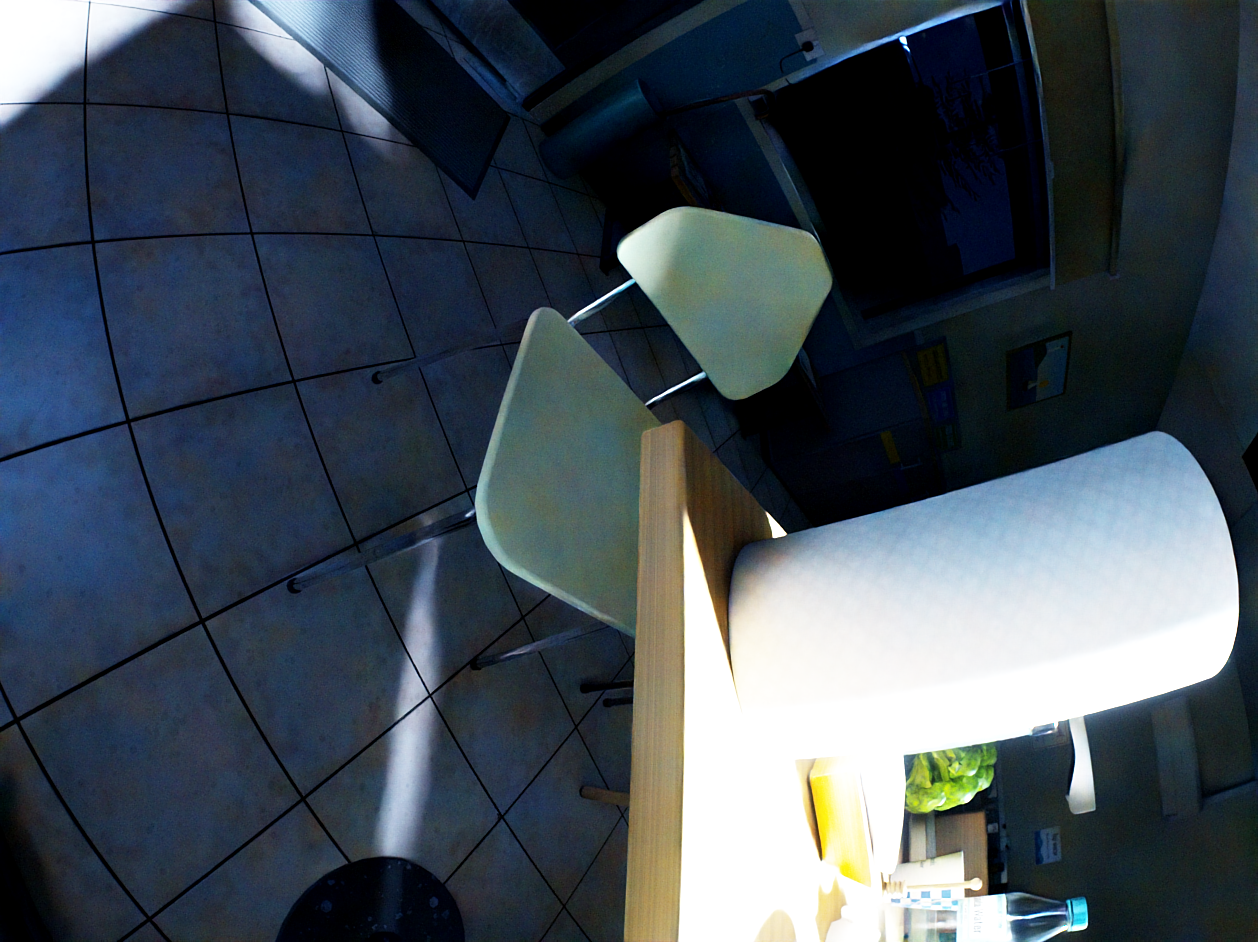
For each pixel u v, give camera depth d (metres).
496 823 0.916
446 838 0.814
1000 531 0.189
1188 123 1.219
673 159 1.656
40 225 0.445
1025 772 2.835
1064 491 0.181
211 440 0.672
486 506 0.534
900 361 2.770
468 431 1.162
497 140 1.555
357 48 1.072
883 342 2.767
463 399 1.172
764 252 0.694
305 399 0.833
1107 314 2.289
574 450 0.690
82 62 0.467
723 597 0.249
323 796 0.664
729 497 0.290
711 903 0.172
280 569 0.726
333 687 0.744
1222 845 1.609
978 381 2.950
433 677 0.913
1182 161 1.381
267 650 0.671
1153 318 2.218
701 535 0.245
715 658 0.226
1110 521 0.159
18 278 0.420
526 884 0.915
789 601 0.233
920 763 0.539
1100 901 2.027
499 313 1.358
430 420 1.075
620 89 1.707
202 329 0.683
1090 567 0.158
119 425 0.549
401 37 1.235
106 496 0.517
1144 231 1.772
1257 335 1.510
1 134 0.363
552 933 0.915
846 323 2.677
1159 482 0.150
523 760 1.027
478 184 1.410
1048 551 0.171
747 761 0.228
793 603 0.231
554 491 0.633
